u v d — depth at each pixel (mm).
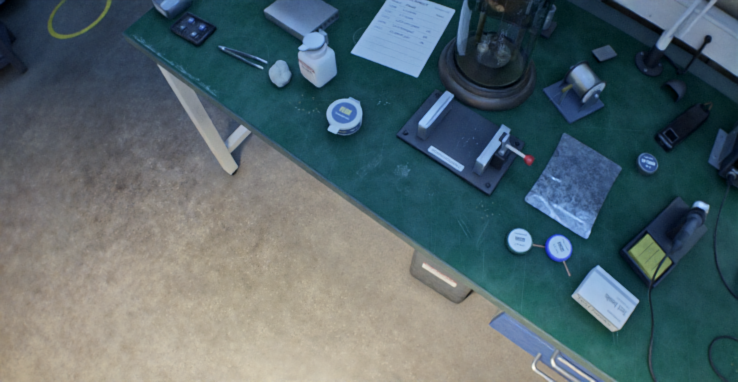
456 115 868
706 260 736
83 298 1507
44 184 1709
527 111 877
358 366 1401
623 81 905
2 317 1475
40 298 1507
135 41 998
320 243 1575
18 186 1710
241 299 1500
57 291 1519
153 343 1440
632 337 690
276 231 1598
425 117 818
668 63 925
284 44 967
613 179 806
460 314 1458
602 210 786
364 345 1428
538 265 750
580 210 780
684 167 816
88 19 2103
